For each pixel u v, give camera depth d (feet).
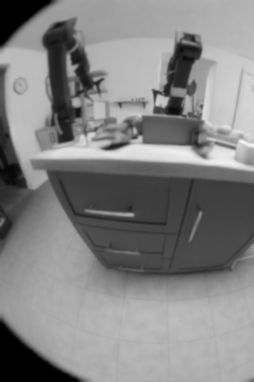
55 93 0.738
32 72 2.307
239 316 1.553
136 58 4.159
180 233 1.417
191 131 1.154
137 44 3.705
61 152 0.880
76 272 2.136
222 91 5.150
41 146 4.489
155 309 1.806
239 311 1.659
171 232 1.399
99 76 4.460
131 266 2.155
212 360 0.755
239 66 4.244
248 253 3.034
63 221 3.345
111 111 5.632
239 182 1.028
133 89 5.087
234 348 0.905
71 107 0.960
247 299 1.875
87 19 1.433
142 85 5.003
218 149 1.284
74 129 4.329
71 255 2.472
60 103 0.829
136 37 3.434
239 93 5.100
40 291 1.335
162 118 1.041
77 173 0.932
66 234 2.970
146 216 1.265
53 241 2.626
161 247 1.652
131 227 1.338
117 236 1.455
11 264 1.377
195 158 0.923
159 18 2.140
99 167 0.838
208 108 6.047
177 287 2.279
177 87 1.230
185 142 1.213
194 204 1.154
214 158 0.982
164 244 1.561
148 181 1.000
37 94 3.275
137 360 0.774
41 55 2.175
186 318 1.656
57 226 3.110
